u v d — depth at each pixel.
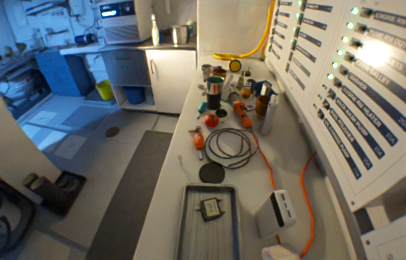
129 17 1.396
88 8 1.726
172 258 0.288
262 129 0.575
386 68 0.159
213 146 0.550
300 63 0.434
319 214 0.344
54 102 2.314
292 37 0.485
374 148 0.175
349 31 0.229
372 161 0.175
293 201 0.383
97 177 1.306
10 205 0.838
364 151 0.194
